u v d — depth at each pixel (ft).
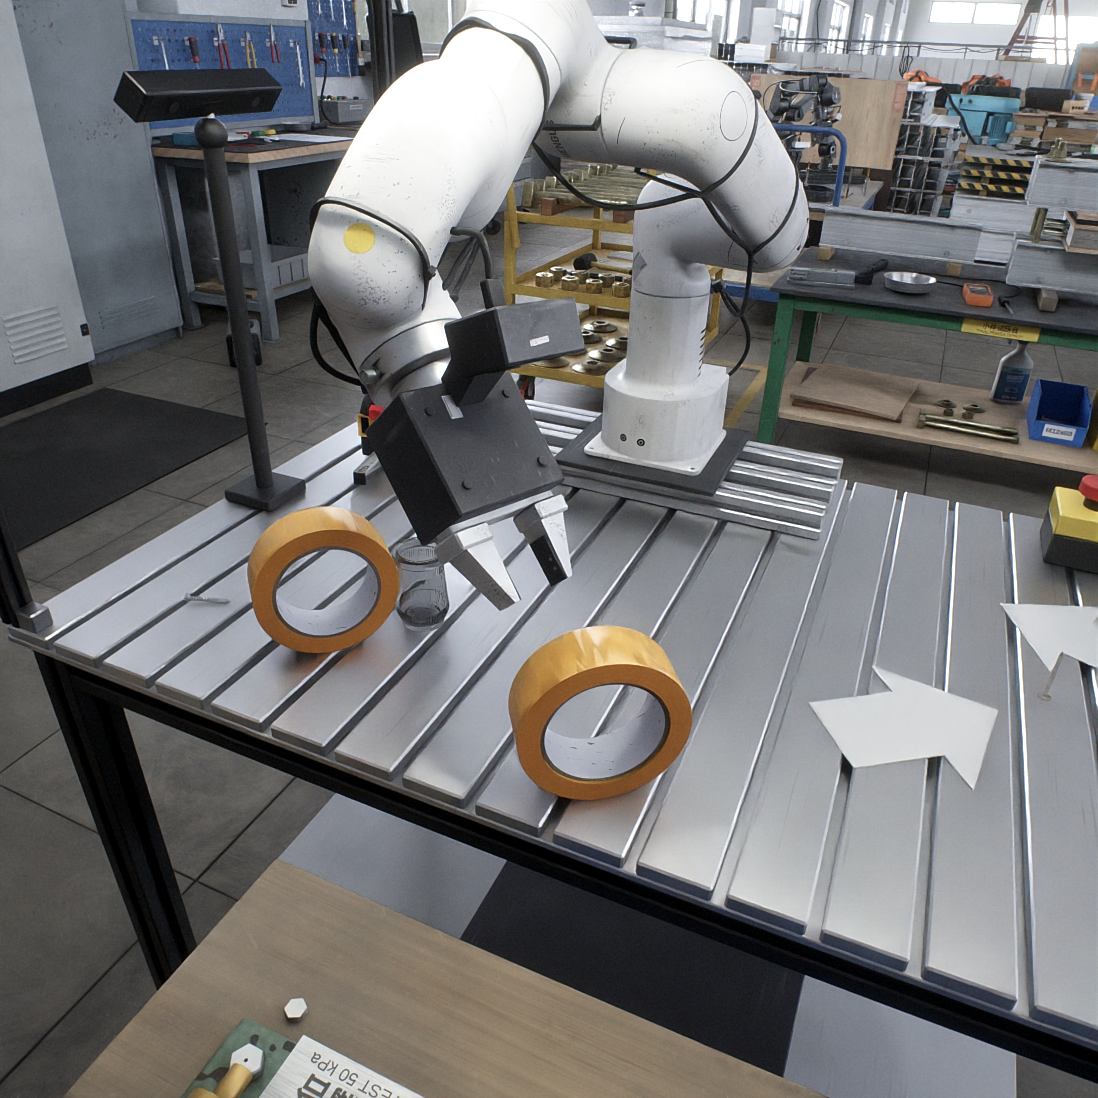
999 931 1.540
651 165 2.053
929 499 3.066
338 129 14.512
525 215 9.171
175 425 9.752
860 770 1.888
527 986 1.291
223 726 2.160
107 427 9.659
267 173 13.617
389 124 1.598
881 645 2.294
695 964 2.970
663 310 2.757
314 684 2.102
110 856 2.762
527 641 2.272
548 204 8.996
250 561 2.109
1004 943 1.518
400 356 1.710
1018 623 2.393
